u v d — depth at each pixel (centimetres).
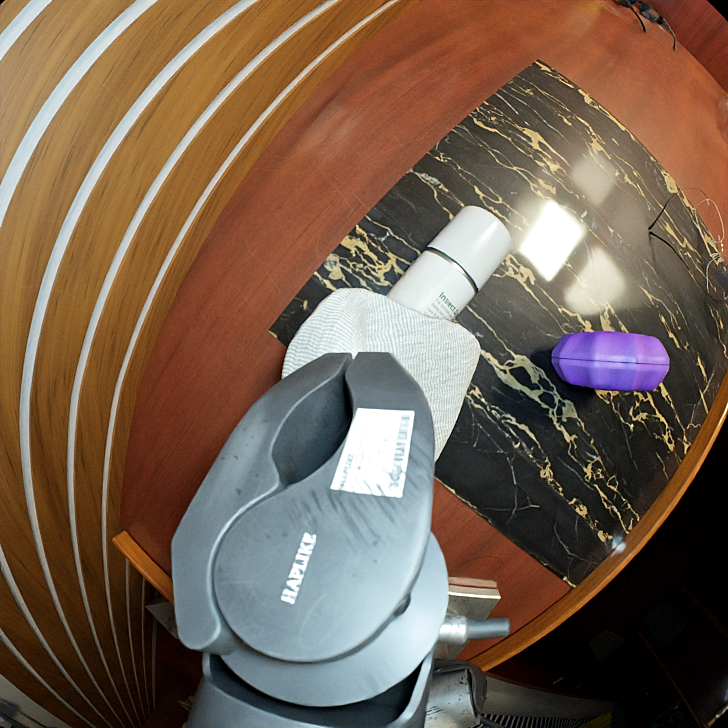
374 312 19.7
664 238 20.2
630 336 14.3
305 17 15.2
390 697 6.1
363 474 7.4
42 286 13.1
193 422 28.5
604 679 58.8
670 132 17.8
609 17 15.0
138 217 18.4
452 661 17.7
